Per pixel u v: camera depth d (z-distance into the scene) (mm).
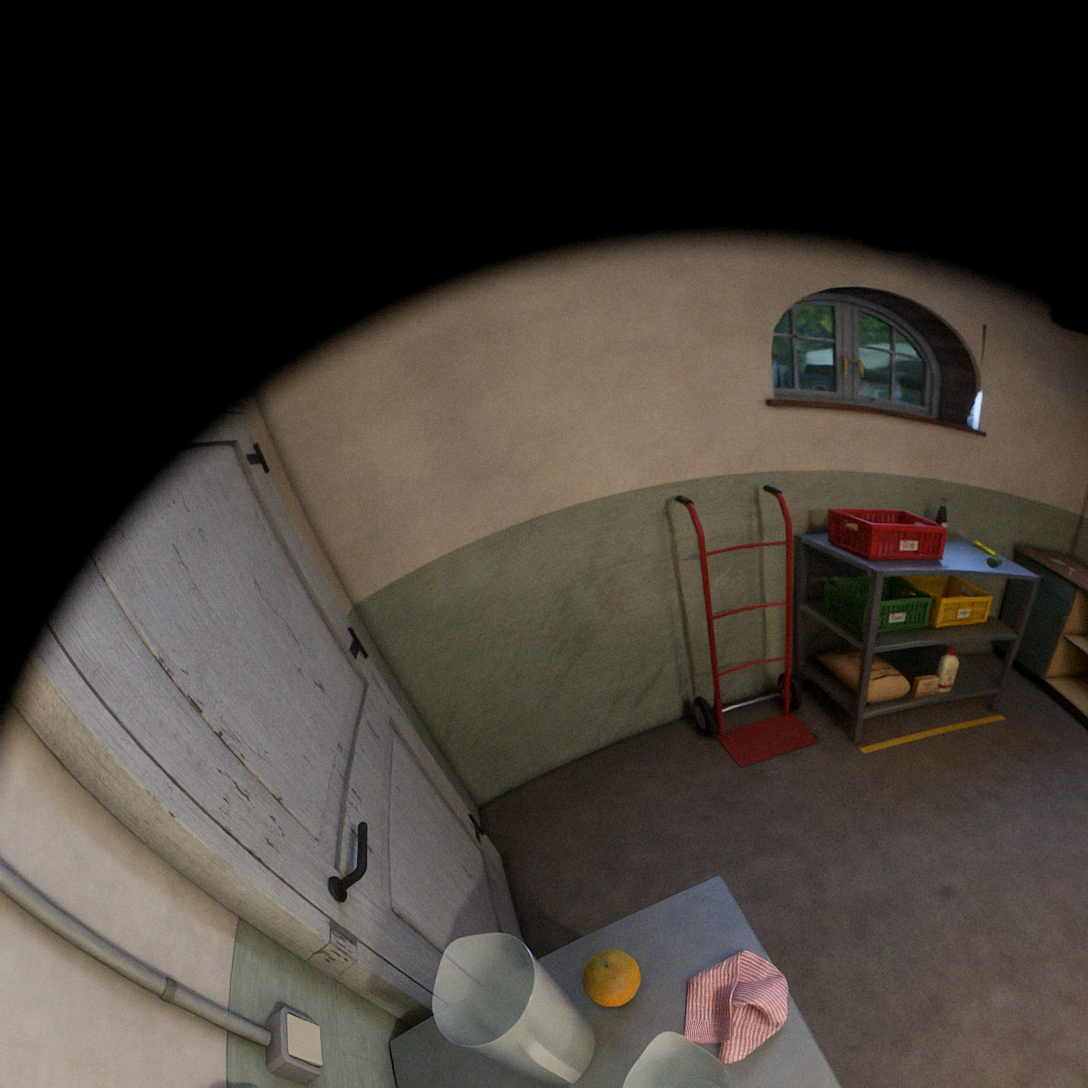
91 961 158
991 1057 1478
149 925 244
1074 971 1558
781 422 854
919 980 1589
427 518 796
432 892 1032
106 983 177
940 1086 1461
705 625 1715
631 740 2112
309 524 538
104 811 162
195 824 284
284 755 493
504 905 1667
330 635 683
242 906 398
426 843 1090
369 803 783
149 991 237
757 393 711
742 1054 647
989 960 1597
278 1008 452
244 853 376
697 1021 673
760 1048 657
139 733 170
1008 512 1329
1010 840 1778
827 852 1793
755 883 1762
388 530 755
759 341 465
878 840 1801
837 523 1200
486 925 1384
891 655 2063
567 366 445
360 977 633
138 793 191
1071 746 2002
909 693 1926
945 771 1929
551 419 640
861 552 1217
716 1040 658
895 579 1526
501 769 1938
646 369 538
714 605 1633
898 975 1601
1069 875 1706
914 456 1035
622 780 2010
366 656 869
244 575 292
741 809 1895
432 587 1047
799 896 1730
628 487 1007
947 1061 1487
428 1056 687
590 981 639
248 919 418
